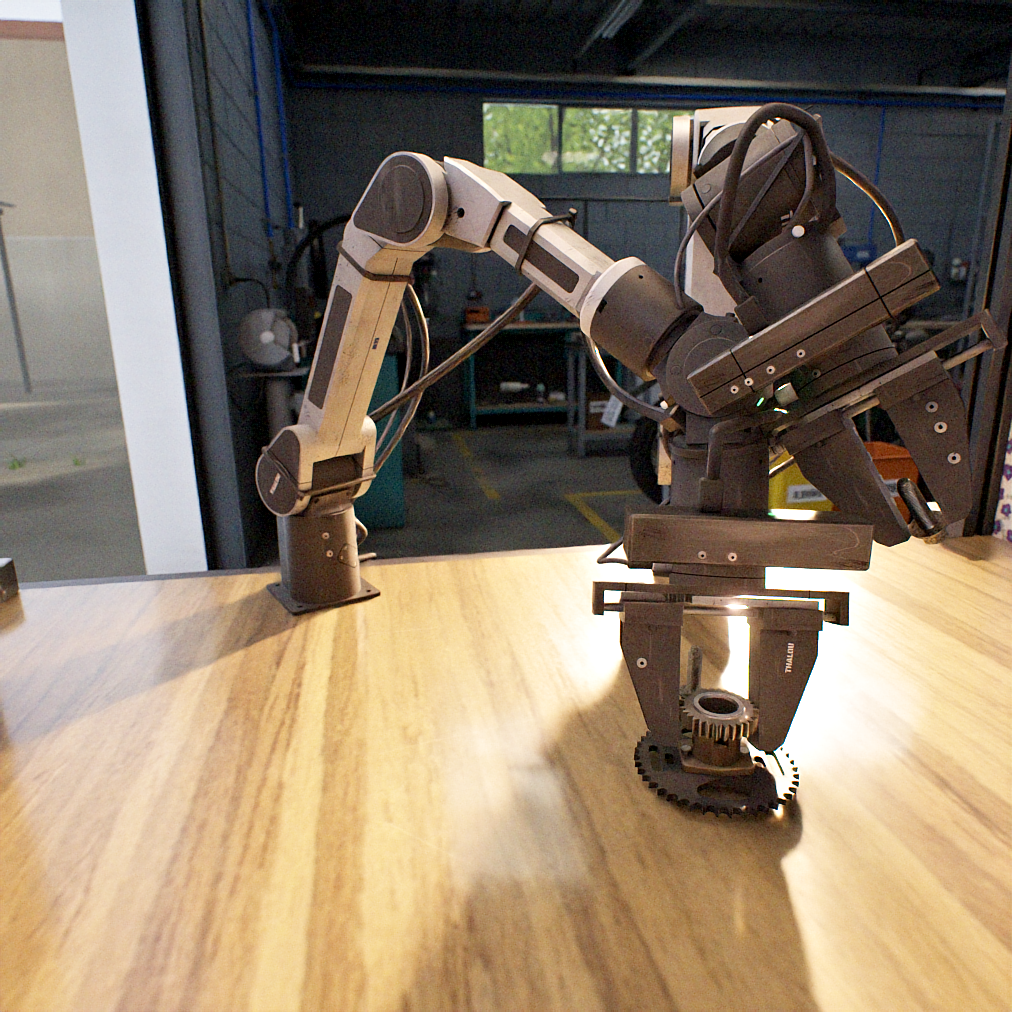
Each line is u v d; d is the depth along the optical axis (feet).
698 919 1.136
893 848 1.277
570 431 17.835
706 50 21.698
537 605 2.341
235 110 11.532
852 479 1.409
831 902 1.164
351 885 1.213
